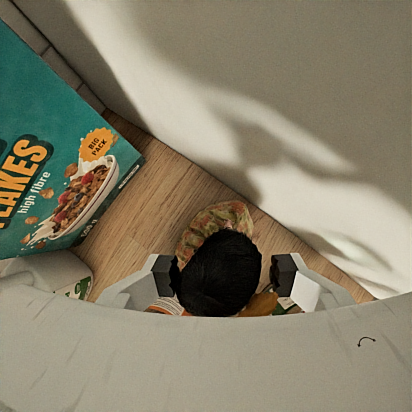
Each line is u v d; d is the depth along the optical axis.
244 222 0.187
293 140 0.088
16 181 0.109
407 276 0.110
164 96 0.133
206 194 0.279
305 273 0.076
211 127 0.137
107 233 0.278
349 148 0.064
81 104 0.121
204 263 0.081
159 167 0.285
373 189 0.072
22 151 0.100
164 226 0.277
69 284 0.209
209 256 0.082
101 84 0.193
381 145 0.051
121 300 0.065
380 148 0.052
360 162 0.066
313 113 0.063
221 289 0.079
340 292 0.061
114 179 0.241
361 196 0.084
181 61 0.082
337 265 0.261
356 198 0.089
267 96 0.072
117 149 0.203
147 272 0.084
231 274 0.080
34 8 0.086
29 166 0.113
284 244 0.270
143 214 0.279
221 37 0.055
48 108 0.098
